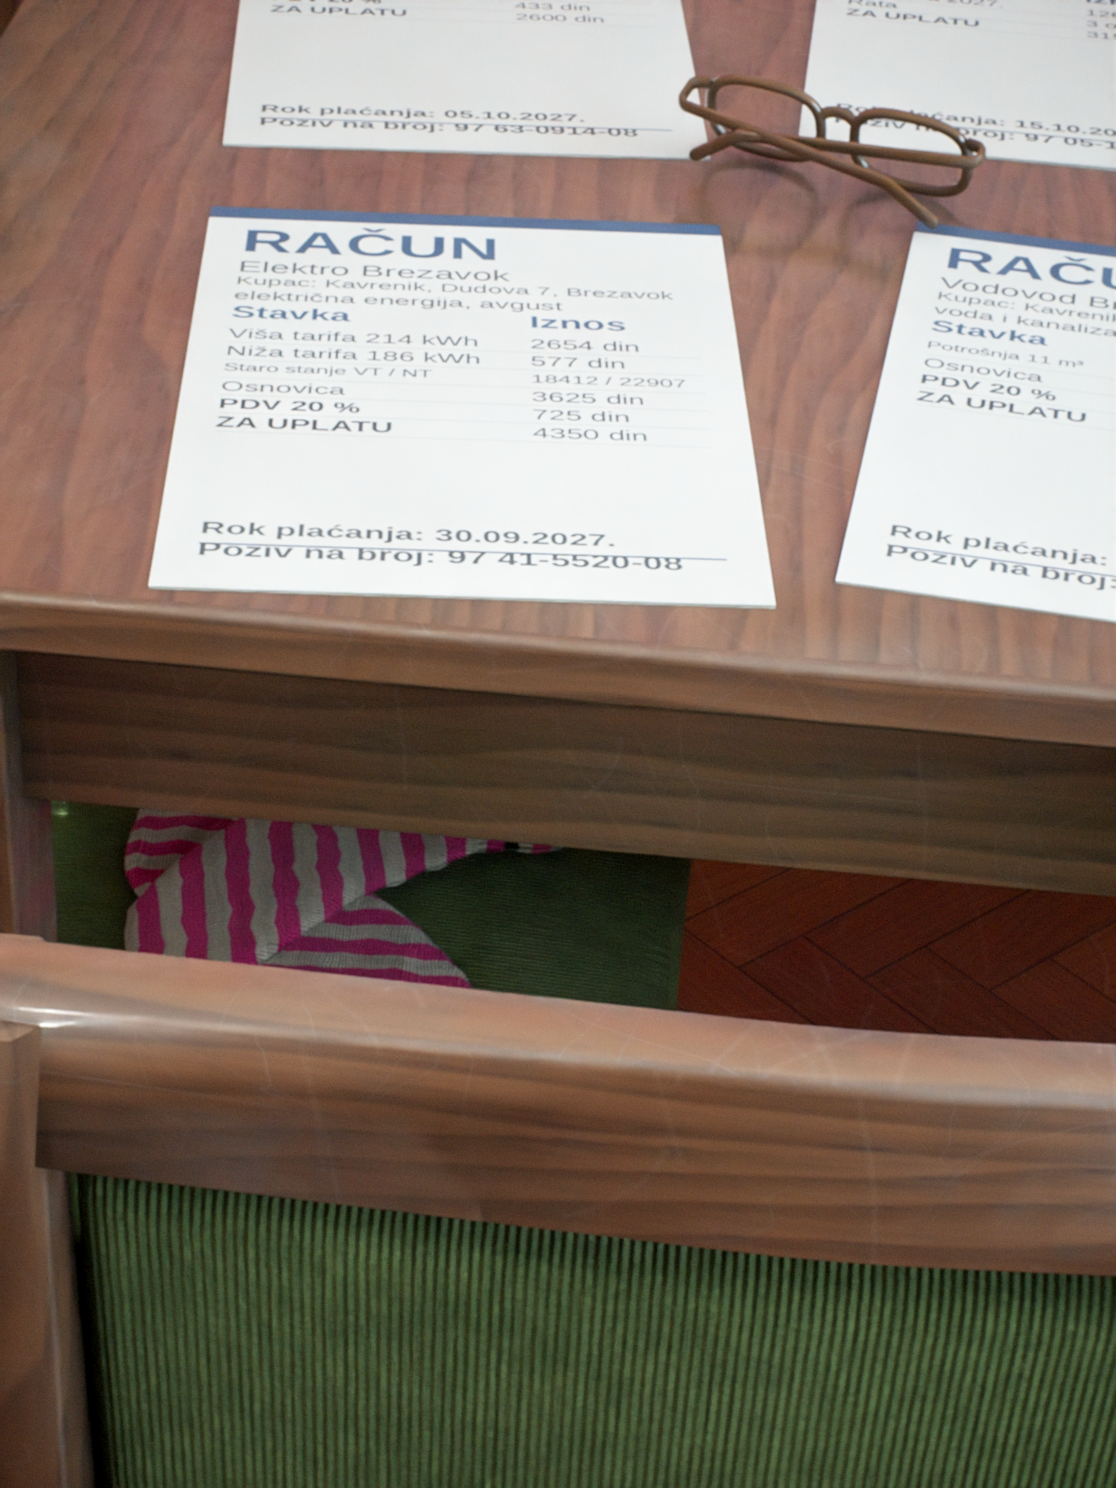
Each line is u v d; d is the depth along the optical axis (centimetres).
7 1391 72.7
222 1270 70.2
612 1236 66.4
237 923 136.1
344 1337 70.8
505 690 104.1
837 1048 64.1
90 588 104.1
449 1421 72.2
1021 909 218.2
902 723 103.5
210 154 133.2
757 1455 71.4
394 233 127.5
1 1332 71.4
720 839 114.2
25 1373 72.2
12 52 141.2
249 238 126.5
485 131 136.4
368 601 104.4
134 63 140.9
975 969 212.4
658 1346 69.3
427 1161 66.0
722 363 119.5
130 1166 67.5
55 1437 73.9
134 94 138.0
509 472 111.8
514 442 113.6
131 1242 70.3
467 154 134.5
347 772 113.9
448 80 140.9
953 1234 65.4
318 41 143.9
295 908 136.8
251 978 65.8
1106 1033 207.5
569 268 125.7
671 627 104.0
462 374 117.8
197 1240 69.7
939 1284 68.1
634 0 150.1
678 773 112.7
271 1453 74.3
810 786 112.5
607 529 108.9
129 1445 75.4
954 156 129.4
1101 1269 66.1
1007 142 138.3
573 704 111.4
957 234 130.2
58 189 129.6
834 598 106.0
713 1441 71.3
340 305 121.9
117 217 127.6
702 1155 64.7
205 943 135.6
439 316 121.6
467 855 143.7
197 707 112.8
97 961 66.2
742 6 150.4
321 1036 64.7
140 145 133.6
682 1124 64.3
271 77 140.2
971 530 110.2
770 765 112.1
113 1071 66.0
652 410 116.2
